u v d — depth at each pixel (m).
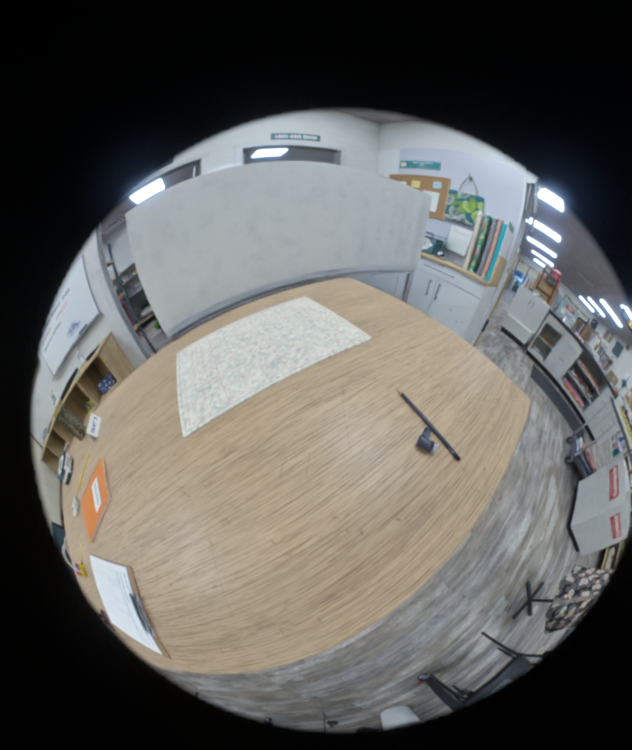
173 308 0.439
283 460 0.273
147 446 0.261
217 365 0.377
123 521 0.166
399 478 0.264
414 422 0.317
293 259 0.602
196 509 0.218
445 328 0.512
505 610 0.464
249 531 0.213
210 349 0.412
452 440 0.300
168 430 0.286
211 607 0.137
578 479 0.895
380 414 0.323
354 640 0.517
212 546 0.193
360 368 0.381
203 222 0.268
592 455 1.030
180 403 0.317
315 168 0.259
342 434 0.300
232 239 0.391
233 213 0.305
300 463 0.272
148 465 0.241
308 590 0.177
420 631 0.522
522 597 0.476
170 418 0.301
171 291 0.387
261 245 0.477
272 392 0.341
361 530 0.224
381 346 0.427
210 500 0.229
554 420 1.314
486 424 0.321
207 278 0.453
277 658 0.104
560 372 1.514
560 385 1.614
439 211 0.852
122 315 0.679
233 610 0.144
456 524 0.224
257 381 0.349
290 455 0.277
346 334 0.441
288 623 0.146
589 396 1.104
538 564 0.588
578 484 0.796
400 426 0.311
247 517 0.224
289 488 0.251
